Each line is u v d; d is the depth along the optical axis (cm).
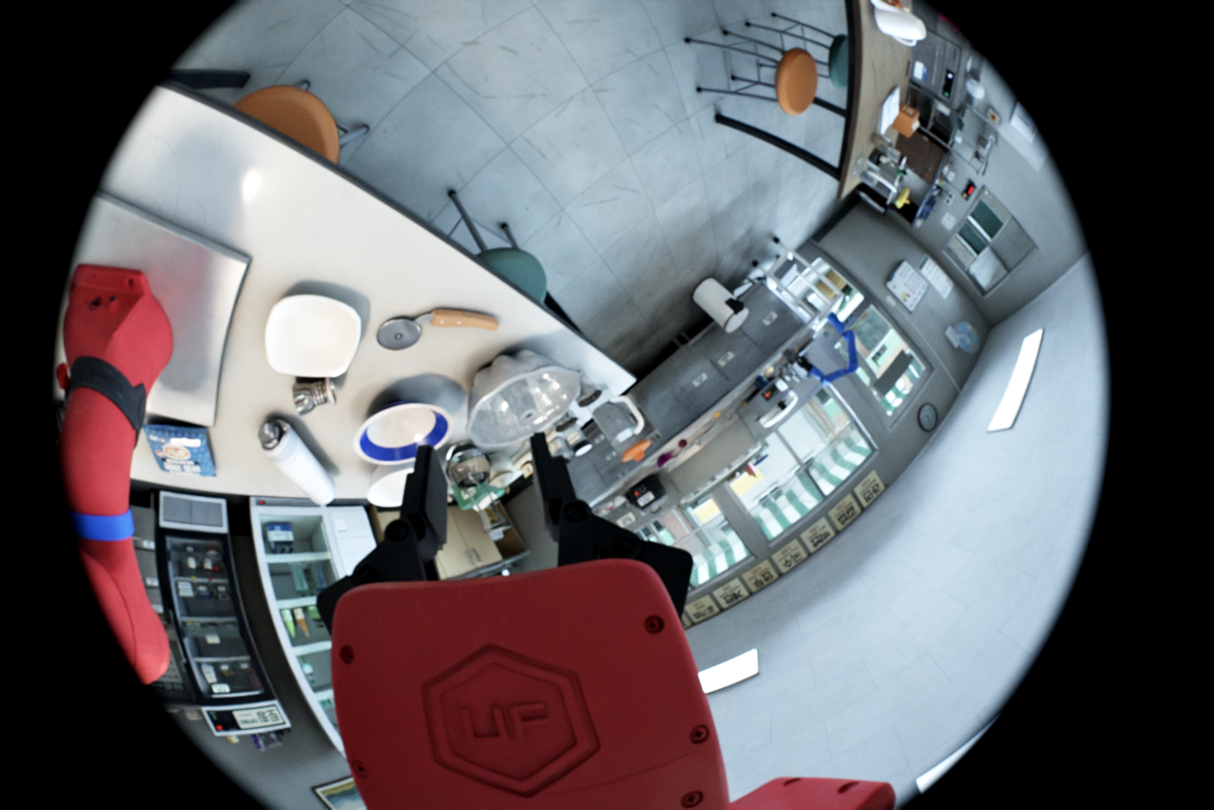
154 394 11.6
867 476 209.1
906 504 150.1
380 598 5.7
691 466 302.0
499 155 82.7
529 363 52.8
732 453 285.0
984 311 129.2
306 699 56.4
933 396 179.2
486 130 72.3
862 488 209.4
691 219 159.9
